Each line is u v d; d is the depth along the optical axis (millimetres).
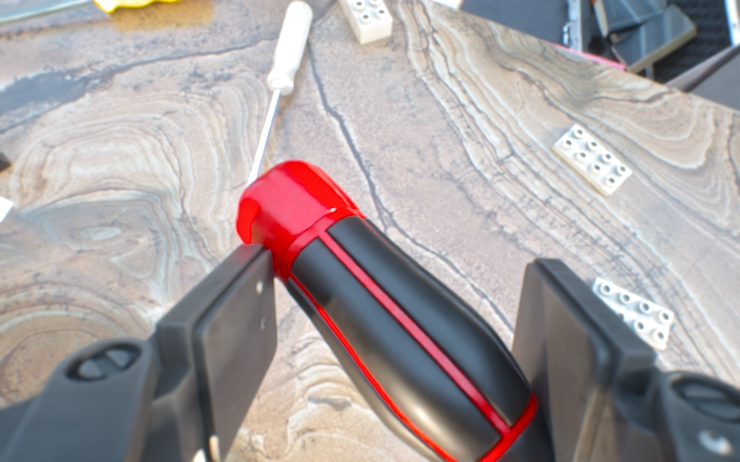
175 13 382
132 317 300
